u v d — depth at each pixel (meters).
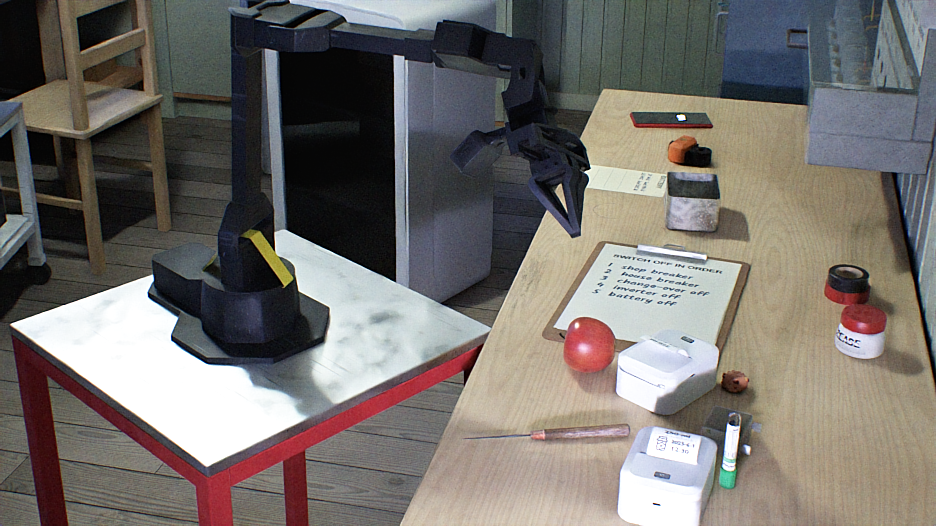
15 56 5.014
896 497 1.293
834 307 1.685
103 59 3.597
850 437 1.395
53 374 1.646
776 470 1.334
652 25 5.040
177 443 1.444
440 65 1.440
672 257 1.807
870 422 1.424
